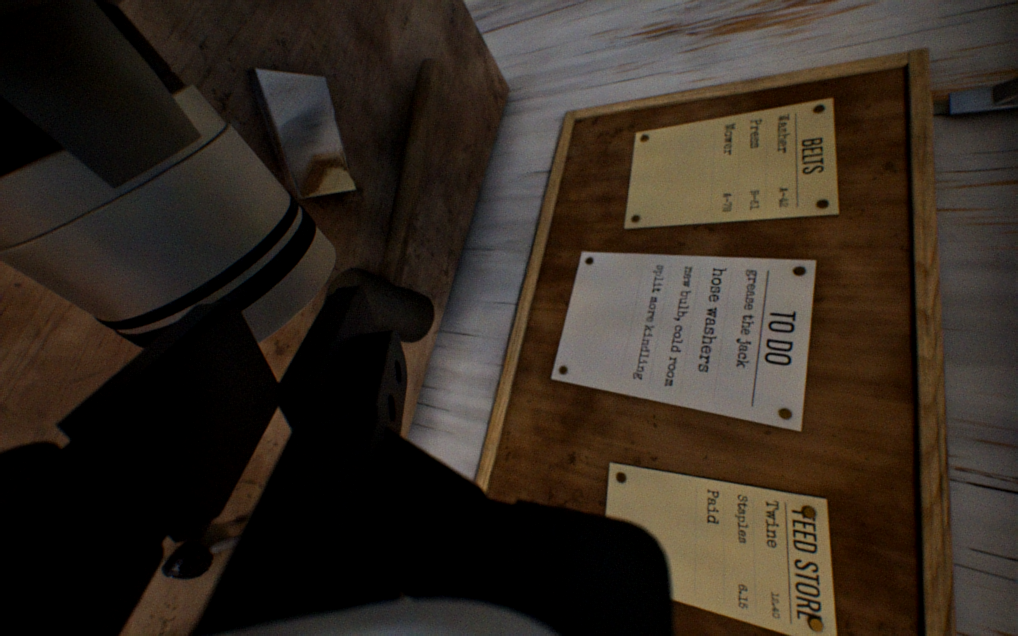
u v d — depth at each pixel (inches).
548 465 15.67
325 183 13.27
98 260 3.43
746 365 13.78
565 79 22.95
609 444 14.95
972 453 11.01
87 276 3.50
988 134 13.30
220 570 11.94
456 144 20.04
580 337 16.80
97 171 3.13
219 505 2.94
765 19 18.52
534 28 25.78
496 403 17.36
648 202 17.55
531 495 15.57
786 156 15.60
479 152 21.88
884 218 13.55
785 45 17.63
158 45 9.60
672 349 15.03
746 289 14.61
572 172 20.08
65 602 2.18
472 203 21.74
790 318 13.68
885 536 11.00
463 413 18.45
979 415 11.19
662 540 13.14
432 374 19.98
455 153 20.04
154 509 2.48
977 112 13.65
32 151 2.95
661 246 16.69
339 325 2.93
